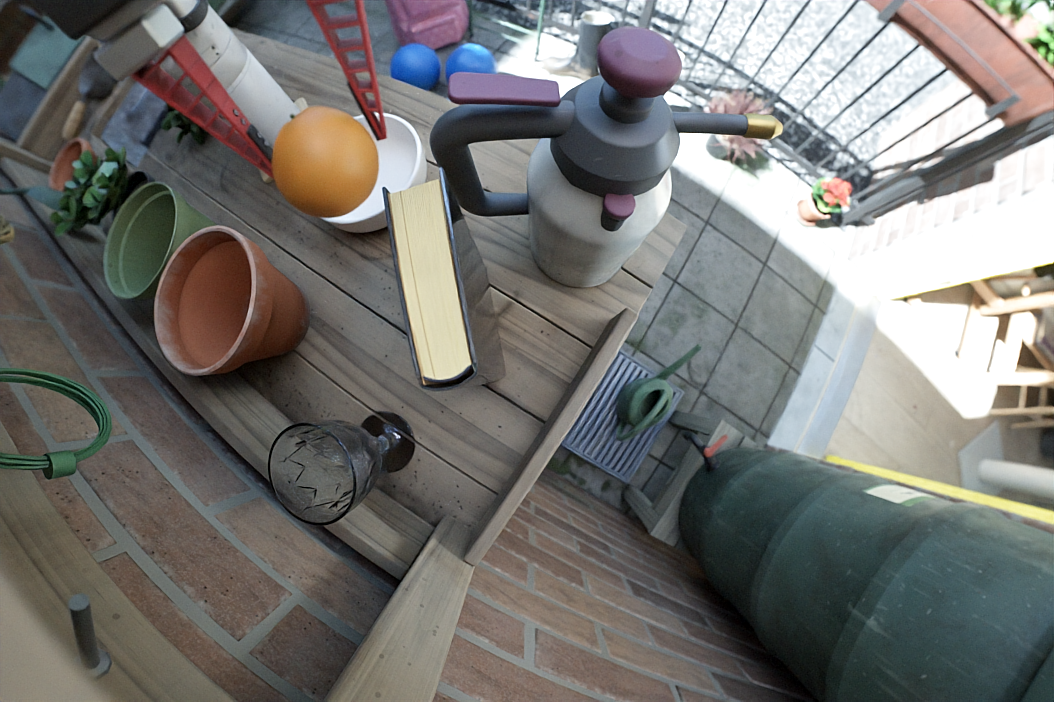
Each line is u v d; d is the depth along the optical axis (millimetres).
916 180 866
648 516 968
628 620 484
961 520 269
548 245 312
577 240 268
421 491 400
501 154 420
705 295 1294
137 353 326
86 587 99
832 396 1260
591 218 245
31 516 100
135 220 316
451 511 398
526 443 402
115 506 169
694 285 1297
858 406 1260
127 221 309
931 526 286
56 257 326
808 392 1267
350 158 124
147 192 304
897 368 1266
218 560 202
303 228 419
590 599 499
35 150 400
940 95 951
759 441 1262
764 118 179
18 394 162
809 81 1353
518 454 401
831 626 319
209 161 429
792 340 1280
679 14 1378
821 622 336
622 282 410
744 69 1356
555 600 449
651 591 646
